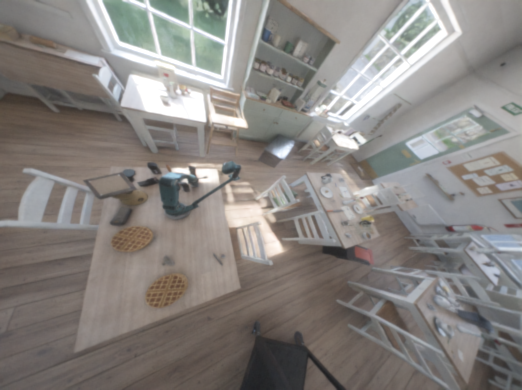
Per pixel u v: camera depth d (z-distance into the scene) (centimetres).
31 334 85.7
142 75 149.2
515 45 197.7
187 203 92.9
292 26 138.0
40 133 141.1
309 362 130.6
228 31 139.7
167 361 100.0
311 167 300.6
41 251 103.4
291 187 180.9
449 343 117.1
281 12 127.5
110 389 86.5
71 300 97.6
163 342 103.7
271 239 179.2
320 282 175.1
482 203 236.2
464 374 107.6
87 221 82.1
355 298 166.6
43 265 100.5
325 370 100.5
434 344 119.4
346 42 159.6
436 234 288.6
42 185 64.2
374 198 227.5
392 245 270.5
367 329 167.7
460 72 227.4
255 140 271.5
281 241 183.4
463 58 203.2
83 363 87.4
